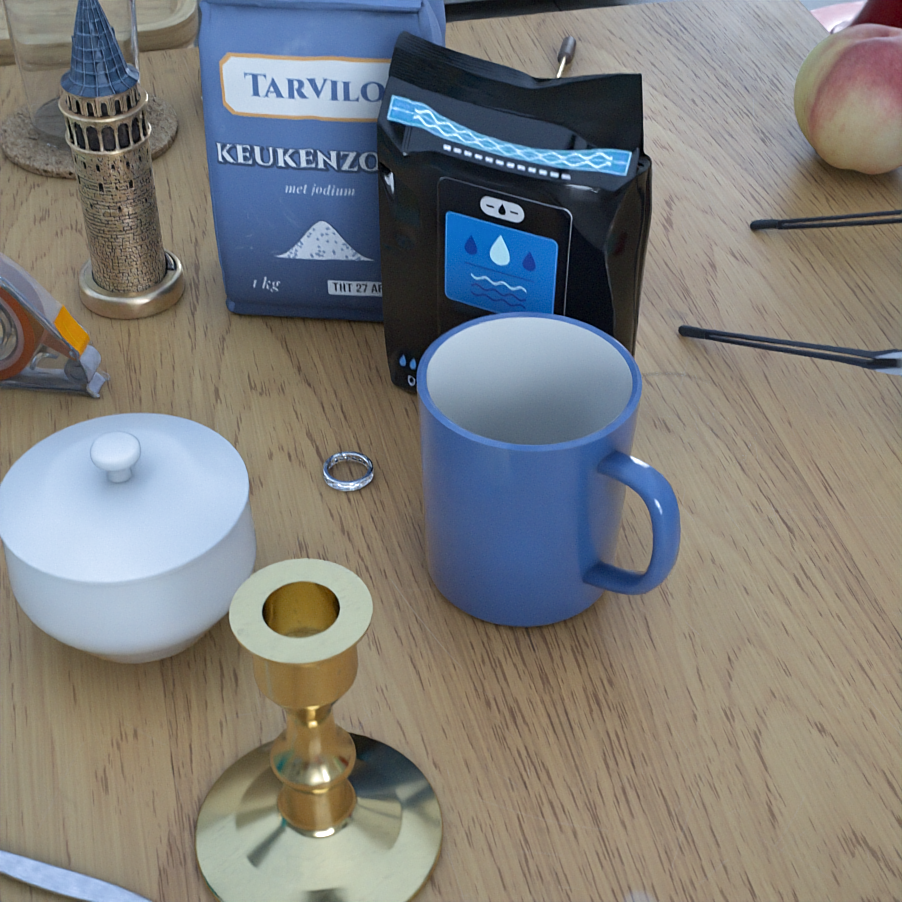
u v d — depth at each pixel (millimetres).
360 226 704
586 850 519
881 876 512
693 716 563
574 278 629
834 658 585
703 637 593
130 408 696
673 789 539
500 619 590
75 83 682
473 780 541
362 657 584
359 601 455
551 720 562
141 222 726
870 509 648
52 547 538
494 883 509
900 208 828
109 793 536
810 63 836
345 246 713
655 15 1006
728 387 710
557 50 967
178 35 988
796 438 683
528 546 562
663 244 800
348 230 706
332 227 706
